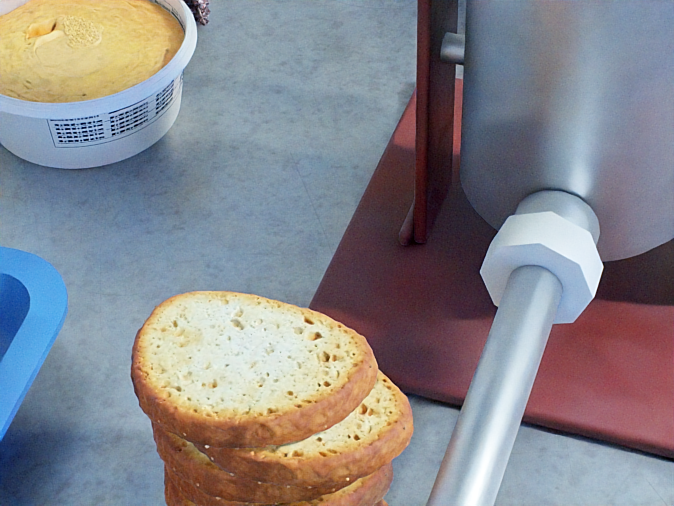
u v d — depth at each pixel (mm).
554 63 549
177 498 554
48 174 727
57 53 735
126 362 640
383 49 793
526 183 593
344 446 510
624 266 663
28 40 742
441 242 676
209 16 817
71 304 665
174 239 693
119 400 625
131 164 731
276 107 760
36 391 630
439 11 604
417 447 604
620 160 574
